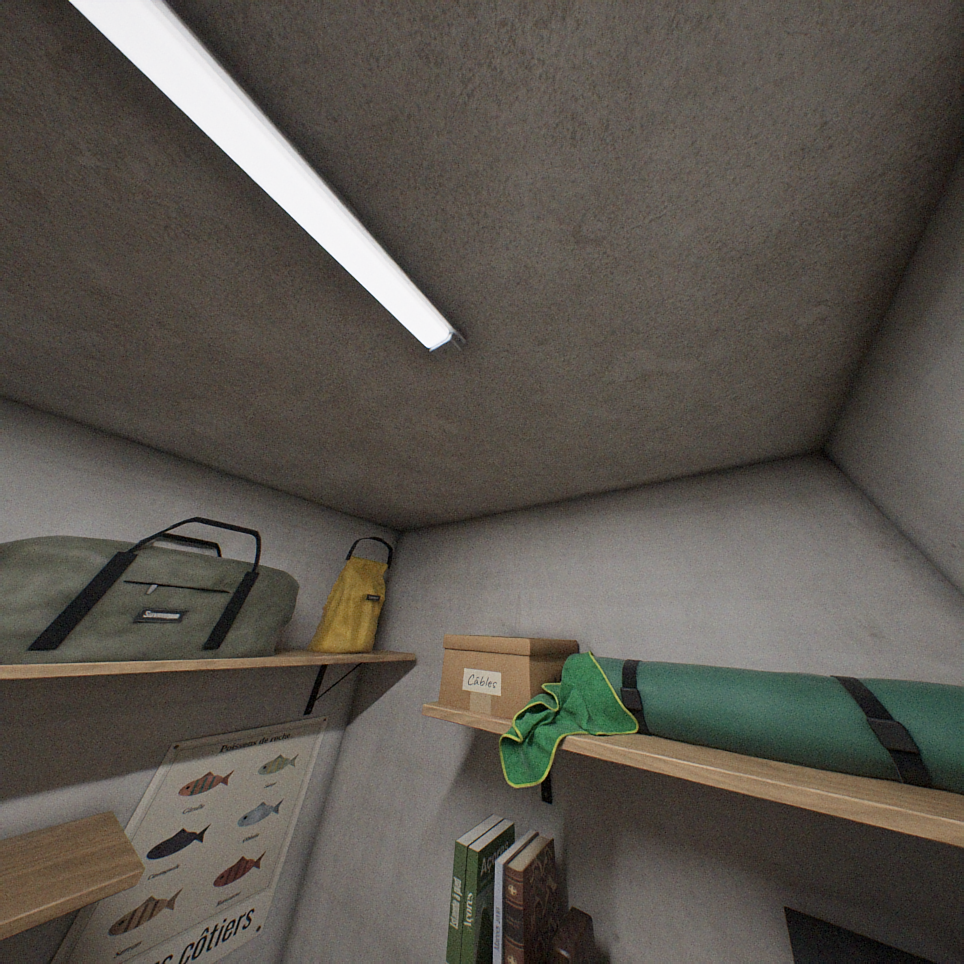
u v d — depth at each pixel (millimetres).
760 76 253
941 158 290
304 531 1116
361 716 995
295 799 838
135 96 277
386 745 891
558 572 916
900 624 521
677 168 304
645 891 502
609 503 959
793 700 405
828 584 595
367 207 343
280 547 1032
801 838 455
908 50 239
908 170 299
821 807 309
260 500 1033
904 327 409
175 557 630
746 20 231
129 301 458
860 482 638
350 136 294
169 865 641
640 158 299
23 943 506
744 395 577
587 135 287
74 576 510
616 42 241
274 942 723
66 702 613
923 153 288
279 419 707
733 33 236
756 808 491
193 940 633
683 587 722
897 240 350
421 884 663
